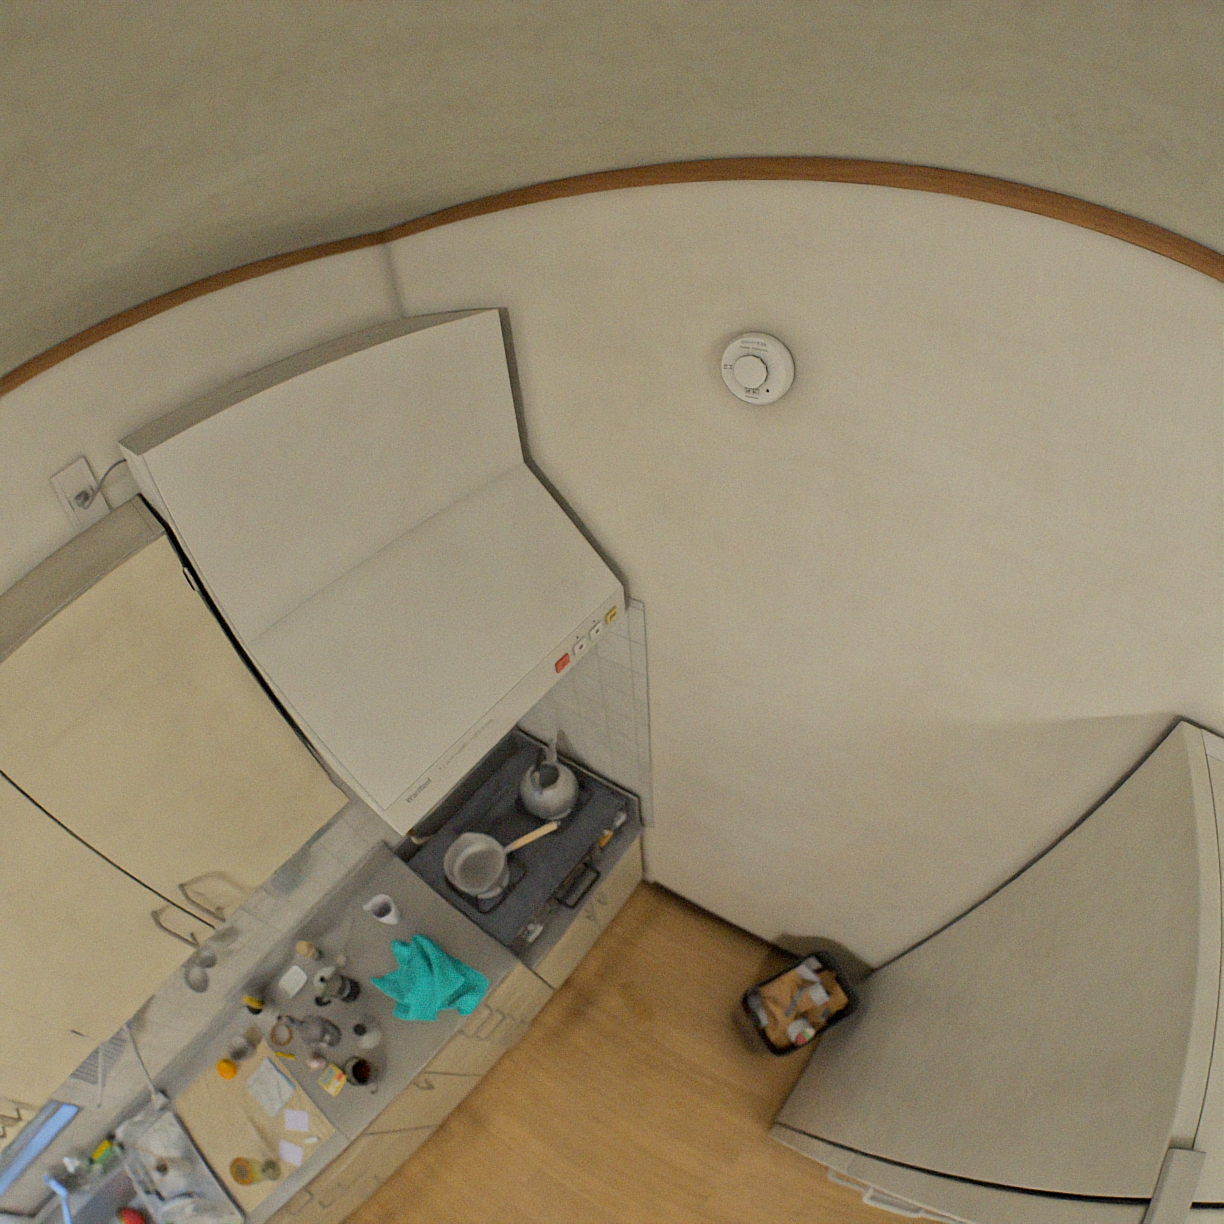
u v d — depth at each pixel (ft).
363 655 2.478
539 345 2.807
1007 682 2.304
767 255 1.807
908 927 4.241
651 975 6.440
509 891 4.899
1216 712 1.479
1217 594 1.291
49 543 1.802
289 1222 2.360
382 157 0.977
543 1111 4.977
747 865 5.311
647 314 2.317
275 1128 2.794
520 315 2.732
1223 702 1.432
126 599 1.576
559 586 3.254
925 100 0.576
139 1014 2.654
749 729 3.864
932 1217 1.984
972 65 0.363
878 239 1.505
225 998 3.538
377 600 2.589
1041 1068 1.338
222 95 0.334
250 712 2.279
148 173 0.451
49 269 0.565
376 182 1.265
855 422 2.078
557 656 3.177
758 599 3.066
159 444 1.487
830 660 3.003
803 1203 3.640
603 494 3.286
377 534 2.607
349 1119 3.020
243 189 0.813
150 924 1.889
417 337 2.310
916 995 3.444
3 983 1.018
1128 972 1.192
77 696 1.452
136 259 0.937
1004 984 2.189
